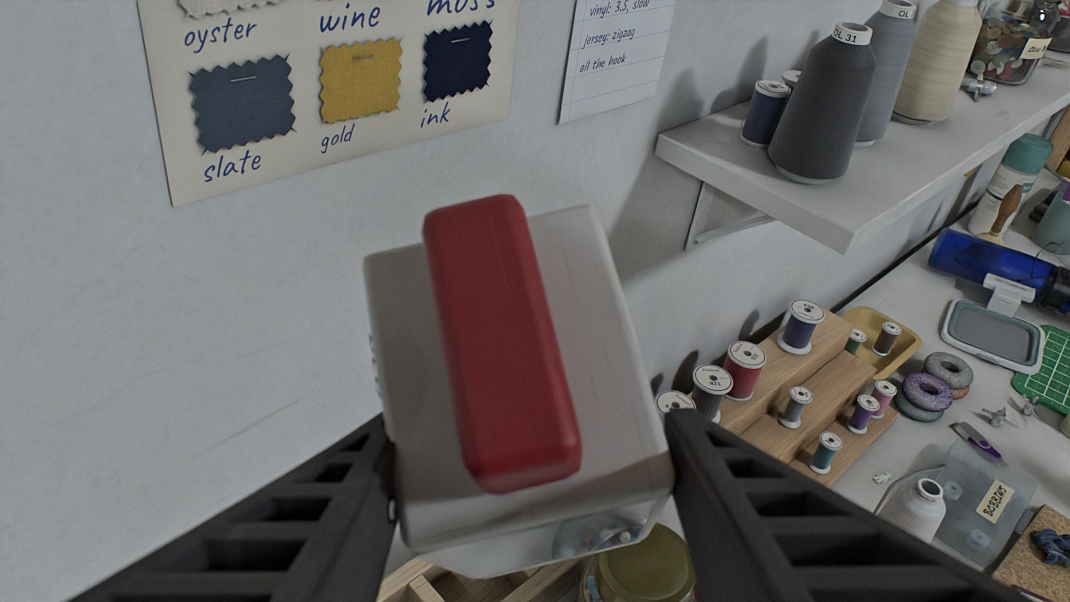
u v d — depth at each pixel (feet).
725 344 3.235
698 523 0.340
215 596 0.248
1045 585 2.729
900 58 1.929
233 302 1.347
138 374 1.287
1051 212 4.649
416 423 0.390
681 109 2.043
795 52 2.326
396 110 1.375
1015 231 4.868
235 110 1.155
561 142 1.759
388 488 0.365
